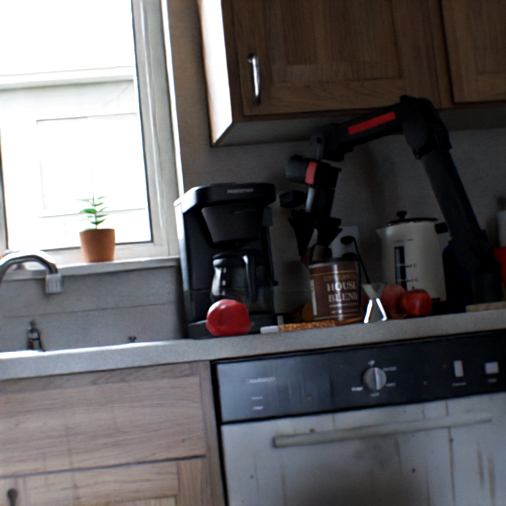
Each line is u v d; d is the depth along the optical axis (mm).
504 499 2380
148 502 2263
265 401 2313
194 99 2970
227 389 2303
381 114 2594
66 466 2236
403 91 2709
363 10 2712
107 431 2255
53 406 2243
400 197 3036
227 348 2286
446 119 2890
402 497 2345
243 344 2292
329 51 2690
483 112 2840
